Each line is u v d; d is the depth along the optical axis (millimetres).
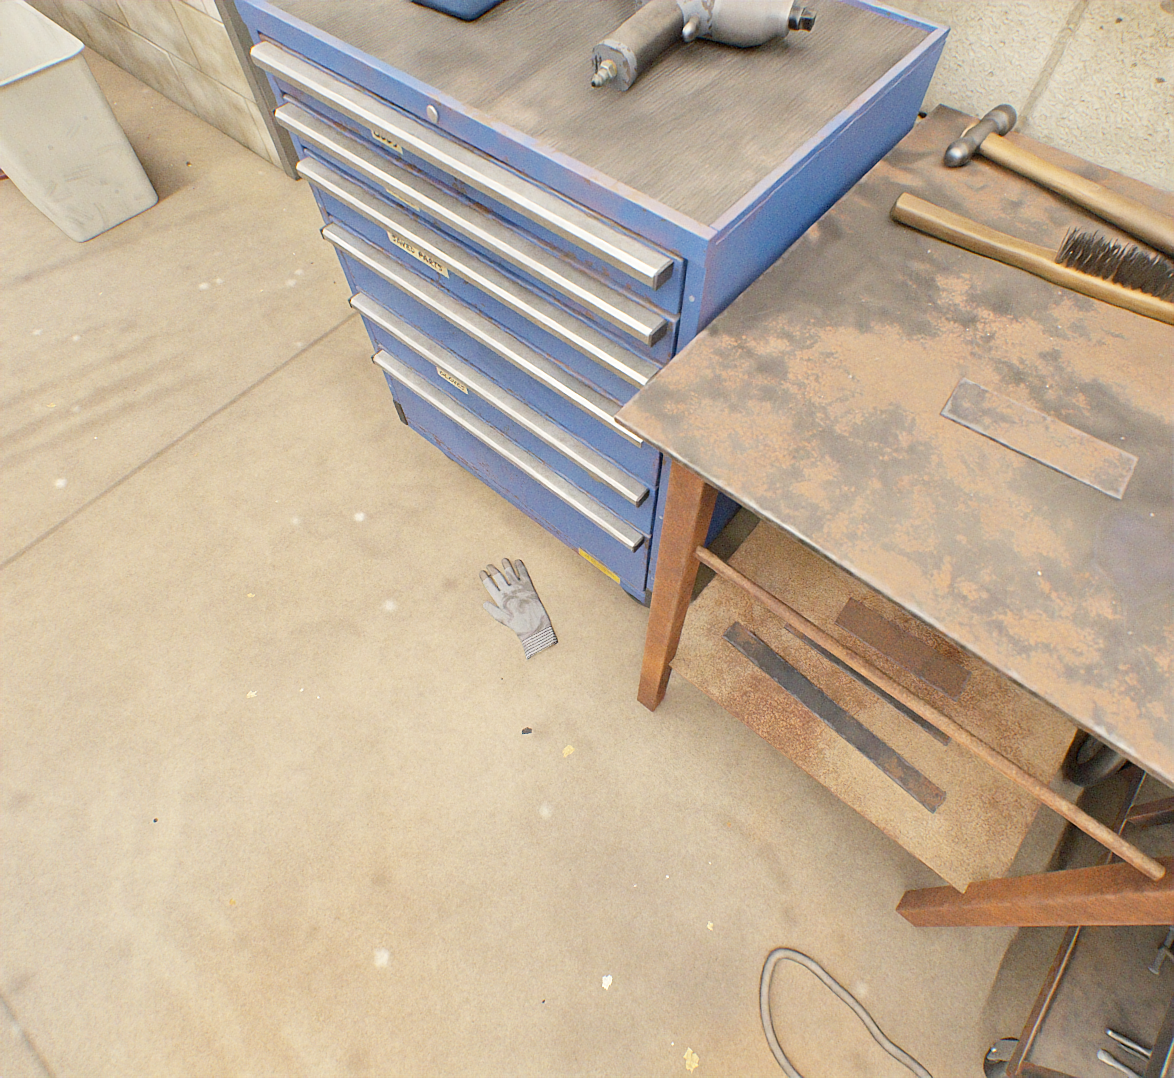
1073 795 1242
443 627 1411
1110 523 533
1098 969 982
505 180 684
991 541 526
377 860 1199
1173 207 720
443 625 1413
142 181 2025
